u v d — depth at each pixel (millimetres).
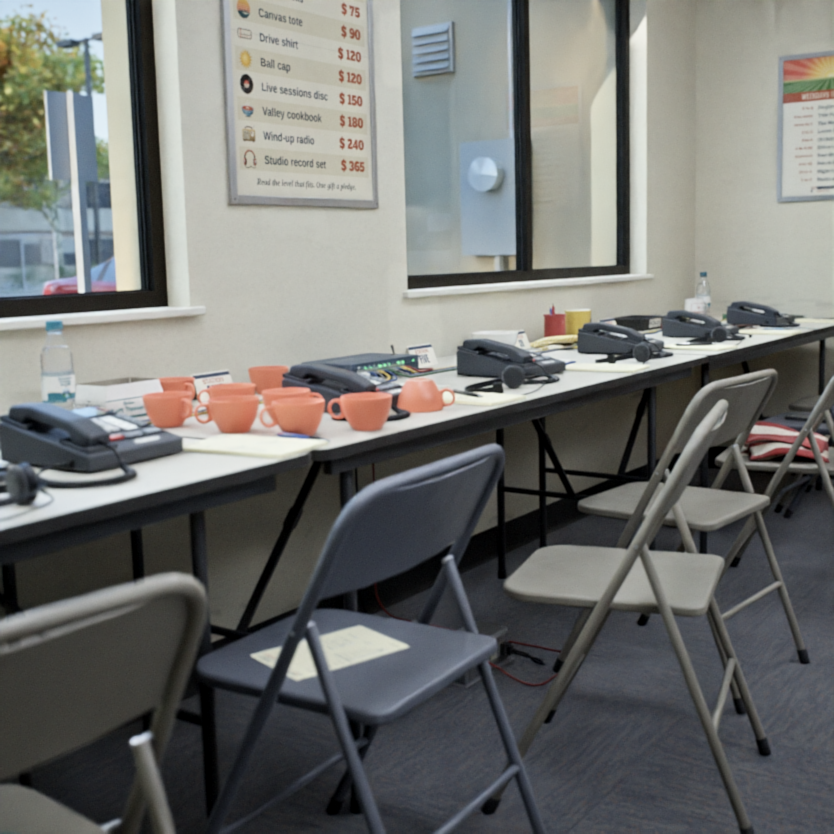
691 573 2174
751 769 2271
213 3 2674
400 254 3359
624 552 2339
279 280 2925
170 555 2664
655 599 1977
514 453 3997
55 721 1053
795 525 4248
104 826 1269
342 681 1668
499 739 2447
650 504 2772
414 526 1644
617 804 2144
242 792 2232
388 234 3304
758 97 5051
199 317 2698
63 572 2410
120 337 2502
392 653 1780
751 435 3372
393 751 2401
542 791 2204
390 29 3254
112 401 2263
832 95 4860
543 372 2872
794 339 4022
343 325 3155
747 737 2421
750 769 2271
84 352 2423
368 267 3234
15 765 1043
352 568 1567
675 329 4009
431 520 1683
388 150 3280
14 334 2276
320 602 3137
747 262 5177
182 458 1822
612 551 2349
